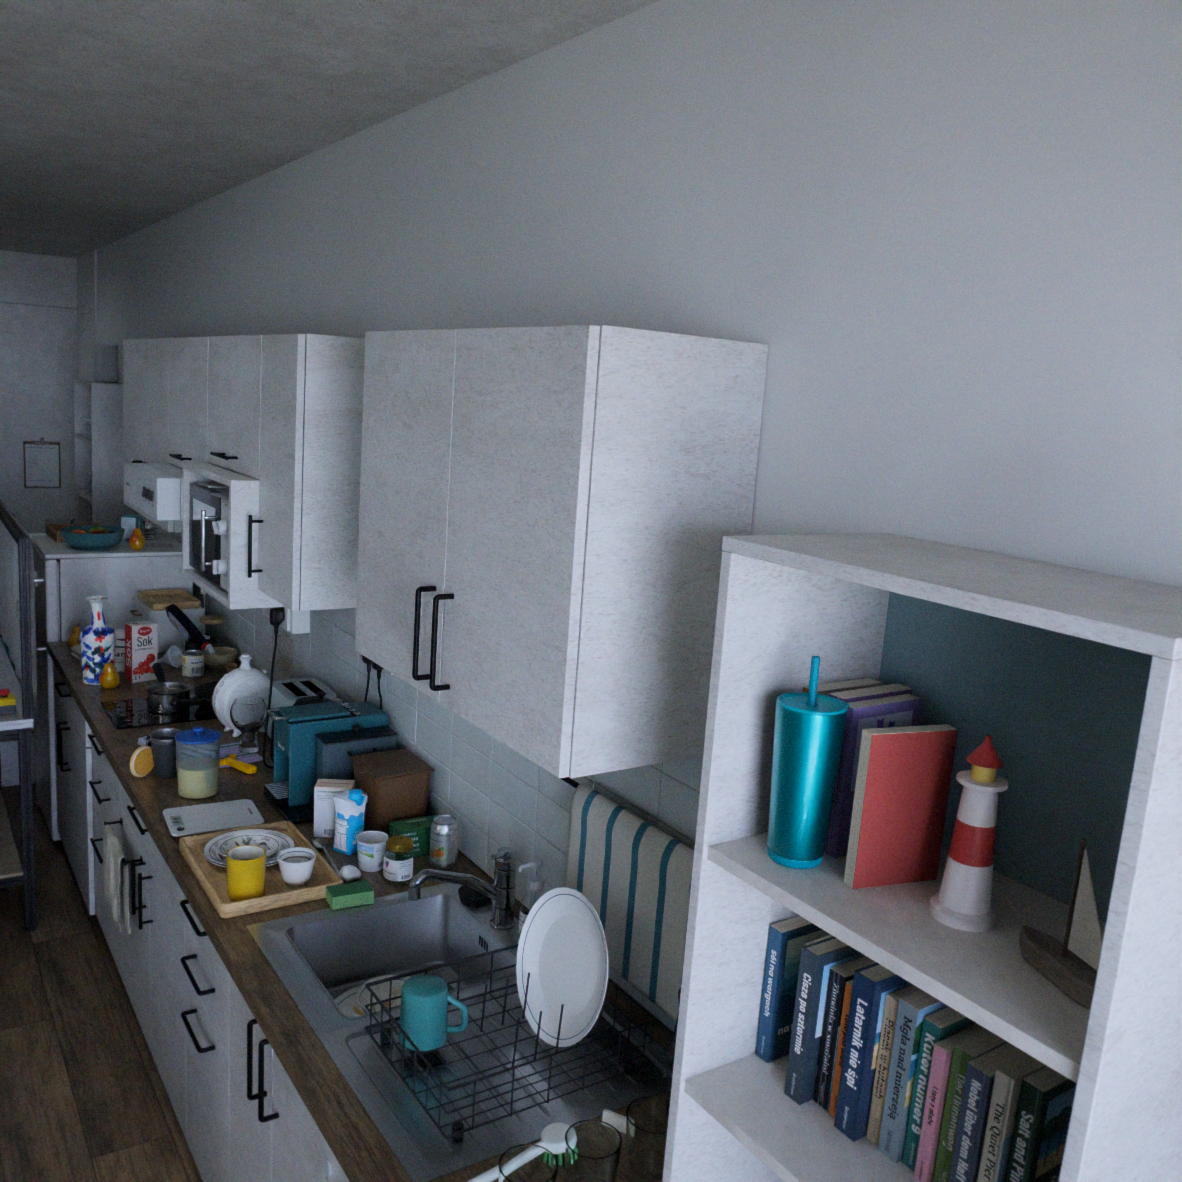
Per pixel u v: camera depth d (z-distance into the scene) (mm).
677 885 1735
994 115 1270
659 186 1815
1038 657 1245
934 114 1342
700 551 1608
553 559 1527
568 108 2038
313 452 2471
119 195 4261
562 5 1847
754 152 1618
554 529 1522
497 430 1649
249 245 3779
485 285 2340
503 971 2127
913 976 1061
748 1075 1398
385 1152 1527
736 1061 1427
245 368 2751
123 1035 3175
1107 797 1179
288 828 2571
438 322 2541
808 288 1537
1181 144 1088
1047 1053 938
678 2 1751
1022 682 1264
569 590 1495
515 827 2314
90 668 3632
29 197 4455
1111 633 866
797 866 1270
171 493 3074
